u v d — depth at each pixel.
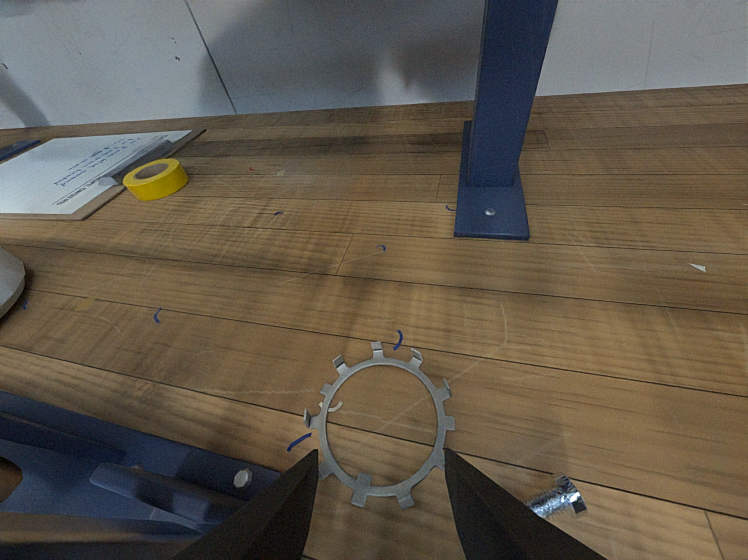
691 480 0.105
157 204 0.301
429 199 0.244
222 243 0.241
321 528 0.110
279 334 0.172
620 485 0.107
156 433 0.142
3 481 0.082
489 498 0.070
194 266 0.225
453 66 0.361
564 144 0.276
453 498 0.087
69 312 0.208
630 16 0.296
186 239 0.251
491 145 0.213
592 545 0.098
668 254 0.174
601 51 0.320
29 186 0.368
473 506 0.073
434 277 0.186
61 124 0.579
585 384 0.132
